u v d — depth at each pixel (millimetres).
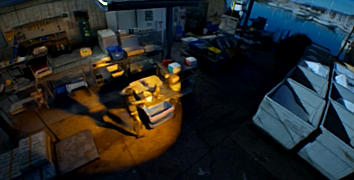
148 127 3307
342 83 3737
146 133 3173
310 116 3104
